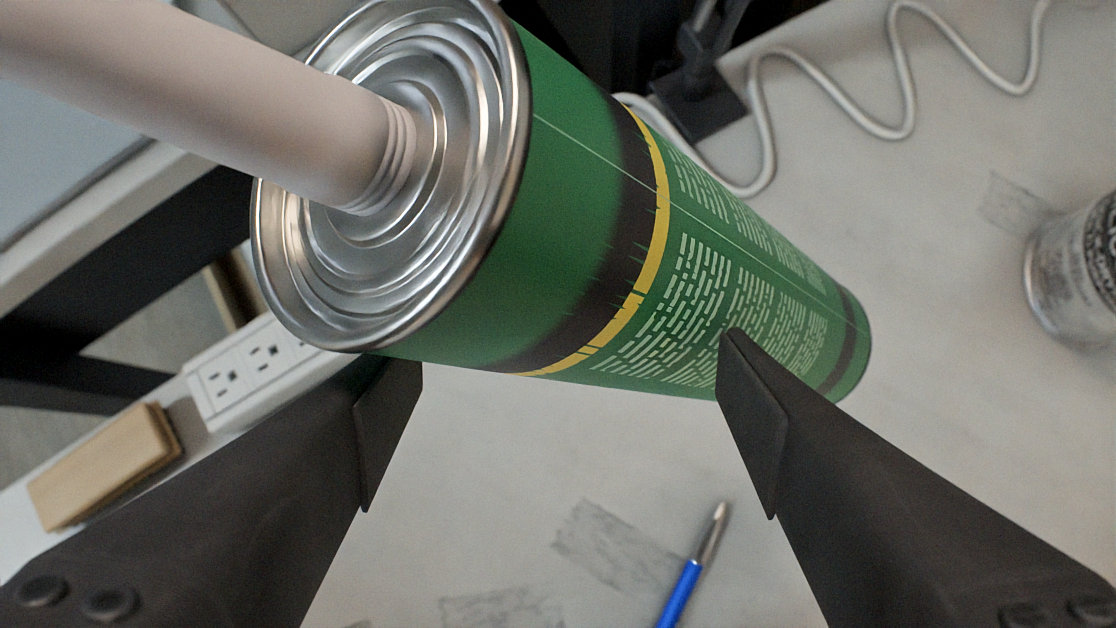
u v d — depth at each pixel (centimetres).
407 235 9.0
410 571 45.7
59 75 5.7
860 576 6.7
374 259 9.3
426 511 46.4
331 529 8.4
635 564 45.1
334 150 8.1
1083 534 43.6
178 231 56.9
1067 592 5.1
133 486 47.3
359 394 9.9
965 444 45.5
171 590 5.2
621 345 11.6
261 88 7.2
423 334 8.7
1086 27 51.6
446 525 46.2
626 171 10.0
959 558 5.8
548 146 8.4
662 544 45.3
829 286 20.6
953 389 46.3
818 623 43.7
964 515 6.5
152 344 128.6
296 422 8.6
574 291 9.7
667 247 11.1
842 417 9.1
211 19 39.1
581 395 47.5
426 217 8.9
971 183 49.2
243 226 62.4
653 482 46.2
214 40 6.7
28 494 44.5
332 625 45.1
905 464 7.7
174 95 6.5
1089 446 44.9
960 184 49.2
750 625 43.9
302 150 7.8
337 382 10.0
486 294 8.5
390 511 46.5
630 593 44.8
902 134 49.5
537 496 46.3
